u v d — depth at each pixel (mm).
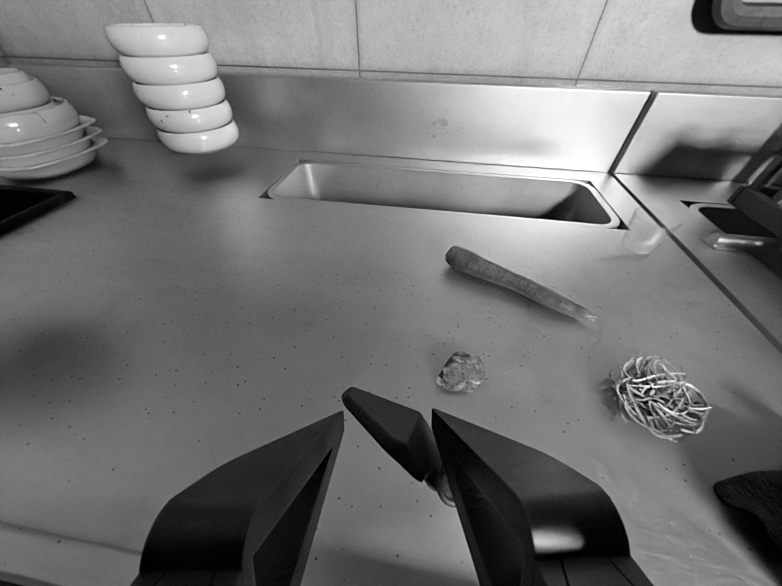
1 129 453
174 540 55
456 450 99
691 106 495
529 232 424
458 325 297
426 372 258
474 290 335
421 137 594
